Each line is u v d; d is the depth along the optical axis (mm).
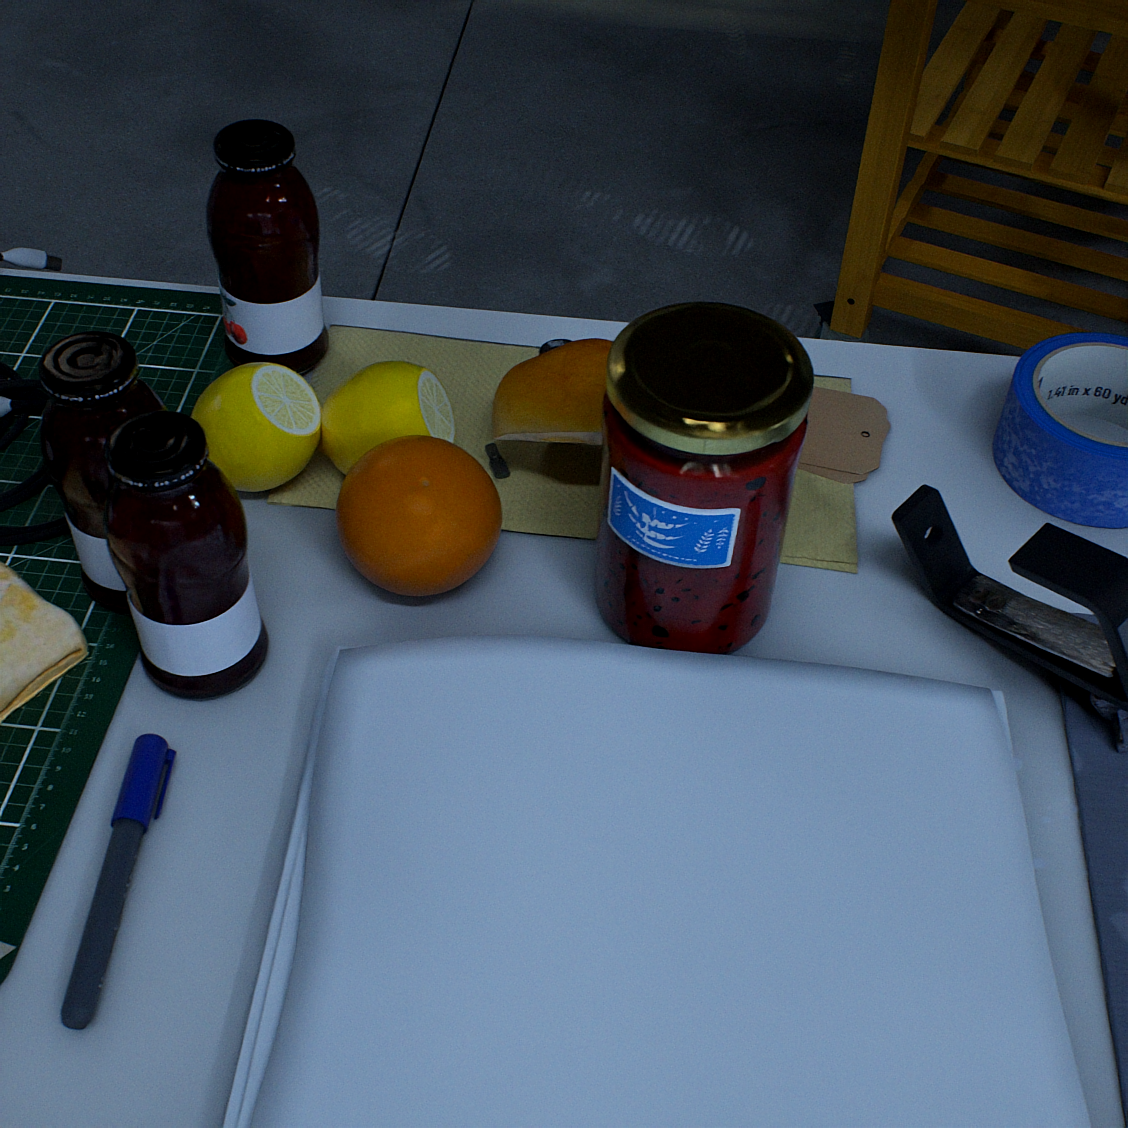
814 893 594
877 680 665
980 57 2223
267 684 689
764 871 601
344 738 643
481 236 2201
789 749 640
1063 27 1894
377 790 620
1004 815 625
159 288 886
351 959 571
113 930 593
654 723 649
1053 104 1765
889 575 742
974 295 2123
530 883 587
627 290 2118
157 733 669
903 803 623
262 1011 566
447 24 2635
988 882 602
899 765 635
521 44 2591
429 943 570
